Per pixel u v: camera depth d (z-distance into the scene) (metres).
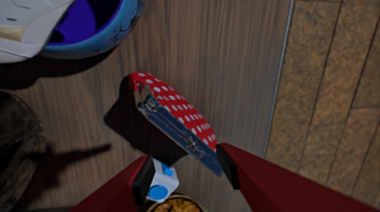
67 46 0.143
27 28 0.127
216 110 0.254
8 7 0.121
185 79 0.233
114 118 0.233
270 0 0.221
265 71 0.248
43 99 0.212
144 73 0.206
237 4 0.216
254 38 0.232
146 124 0.243
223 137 0.269
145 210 0.287
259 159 0.068
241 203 0.317
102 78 0.216
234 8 0.217
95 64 0.210
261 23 0.227
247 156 0.073
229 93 0.249
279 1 0.223
